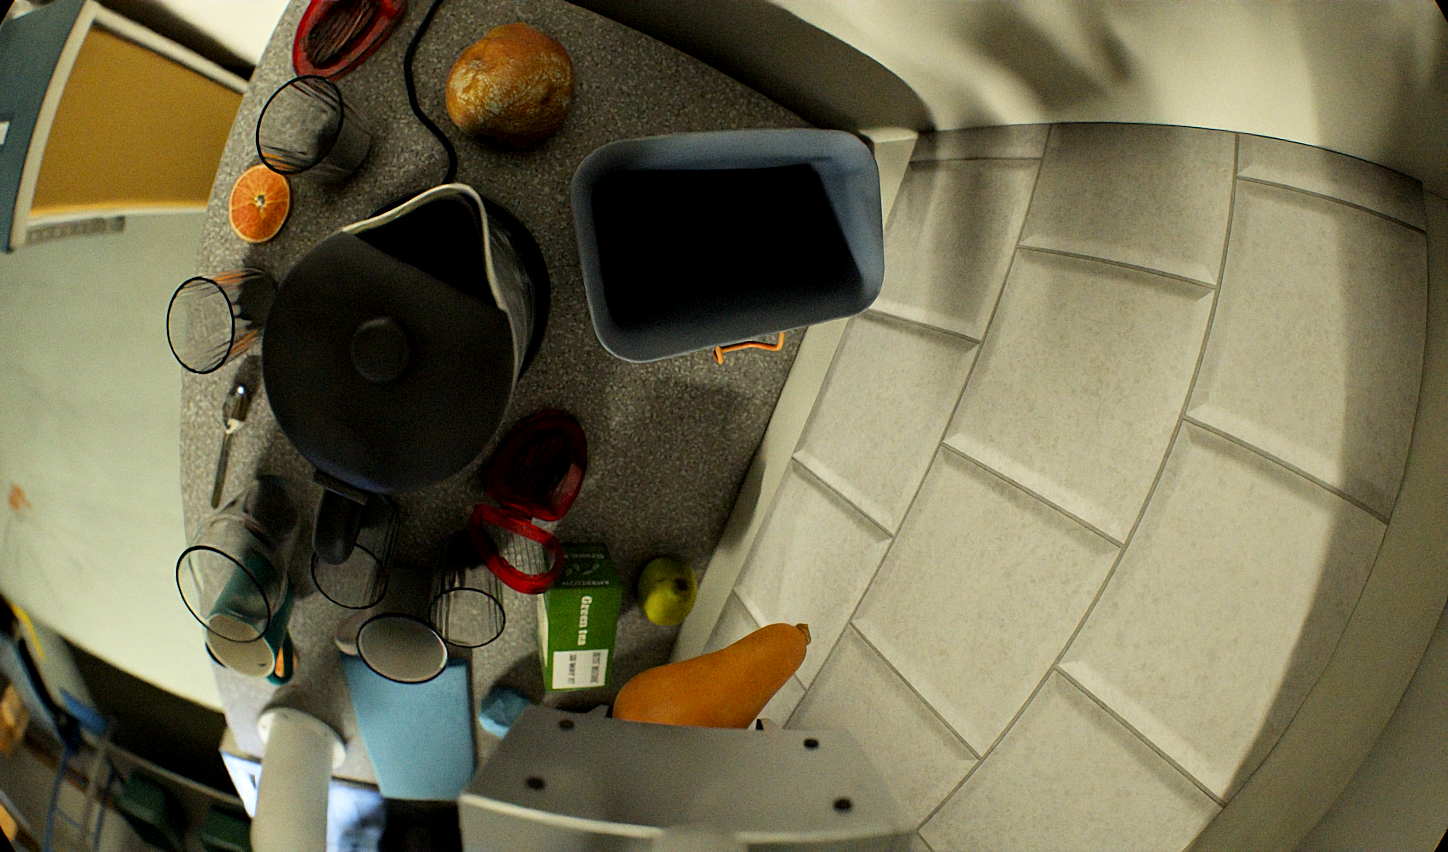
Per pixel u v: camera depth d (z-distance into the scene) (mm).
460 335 186
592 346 430
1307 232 124
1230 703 129
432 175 325
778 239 434
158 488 851
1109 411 232
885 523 361
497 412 206
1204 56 129
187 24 310
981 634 269
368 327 152
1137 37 154
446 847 523
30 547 495
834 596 385
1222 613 150
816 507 430
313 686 409
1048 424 266
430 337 180
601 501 484
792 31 323
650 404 471
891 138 452
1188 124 186
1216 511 167
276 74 229
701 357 475
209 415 293
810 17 295
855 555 378
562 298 405
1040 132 293
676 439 494
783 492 474
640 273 420
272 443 331
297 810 301
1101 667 199
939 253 369
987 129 339
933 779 259
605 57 342
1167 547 186
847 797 133
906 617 322
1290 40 71
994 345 311
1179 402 195
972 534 296
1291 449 134
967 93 309
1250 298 160
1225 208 171
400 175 314
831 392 449
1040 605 242
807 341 510
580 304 413
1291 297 137
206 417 292
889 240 423
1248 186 156
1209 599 158
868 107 407
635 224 403
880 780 144
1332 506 108
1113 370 233
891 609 335
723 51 395
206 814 922
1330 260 113
